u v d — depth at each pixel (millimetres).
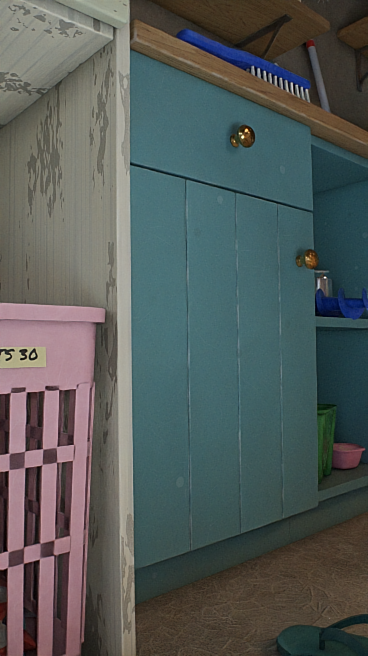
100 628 575
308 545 955
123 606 547
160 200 708
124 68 571
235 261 799
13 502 483
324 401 1266
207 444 749
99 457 579
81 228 614
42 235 688
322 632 586
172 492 705
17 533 485
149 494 680
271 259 855
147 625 681
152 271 695
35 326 496
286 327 874
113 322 561
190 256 740
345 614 698
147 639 646
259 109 849
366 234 1188
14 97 698
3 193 788
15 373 483
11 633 481
